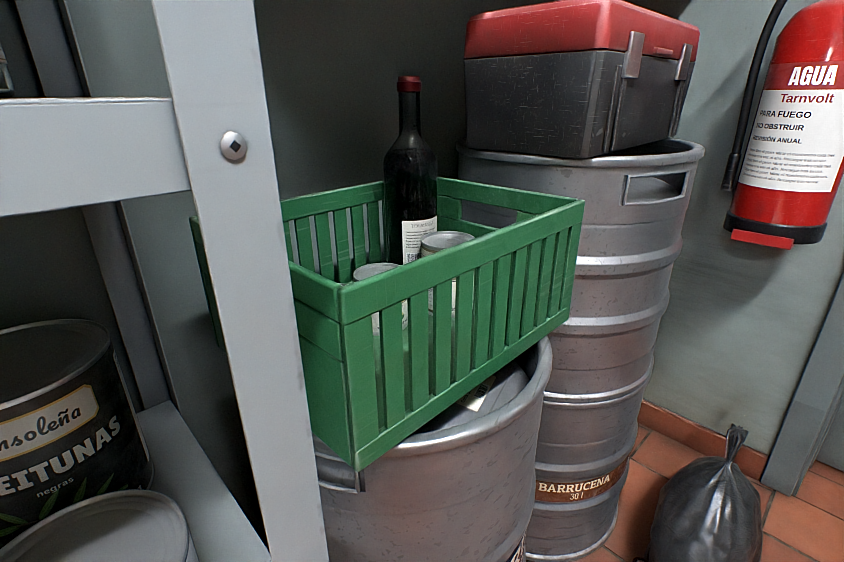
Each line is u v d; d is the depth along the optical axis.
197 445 0.526
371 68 0.708
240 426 0.726
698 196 0.994
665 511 0.785
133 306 0.544
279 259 0.202
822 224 0.766
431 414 0.406
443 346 0.392
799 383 0.940
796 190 0.741
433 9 0.760
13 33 0.424
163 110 0.157
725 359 1.047
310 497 0.259
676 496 0.784
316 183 0.697
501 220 0.666
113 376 0.417
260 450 0.224
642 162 0.572
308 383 0.369
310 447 0.248
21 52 0.431
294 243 0.700
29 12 0.412
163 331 0.599
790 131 0.723
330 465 0.454
